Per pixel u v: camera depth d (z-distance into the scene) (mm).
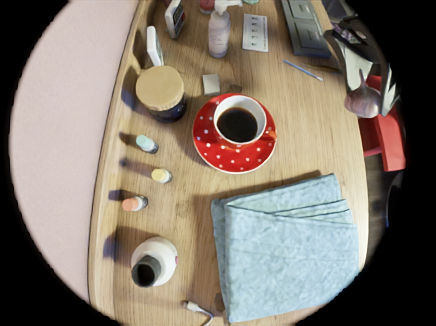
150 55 310
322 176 302
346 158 323
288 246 257
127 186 313
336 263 248
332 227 263
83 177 230
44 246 152
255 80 366
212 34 320
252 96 356
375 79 360
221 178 316
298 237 260
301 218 271
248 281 243
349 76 239
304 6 409
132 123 343
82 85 219
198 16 414
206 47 388
